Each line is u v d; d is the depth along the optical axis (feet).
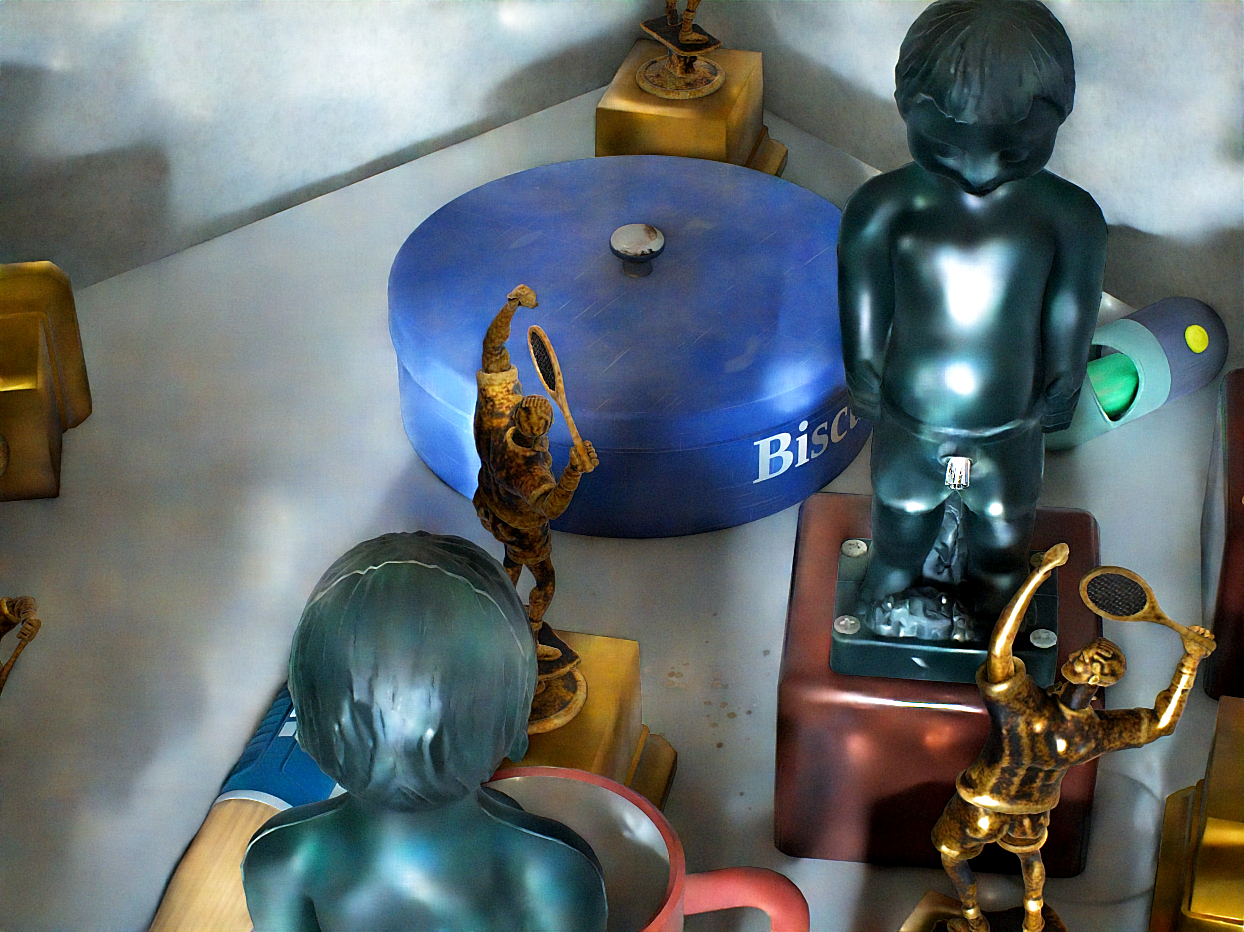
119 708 2.996
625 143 3.765
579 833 2.470
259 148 3.917
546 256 3.398
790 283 3.343
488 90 4.154
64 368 3.349
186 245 3.911
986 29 2.310
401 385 3.378
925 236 2.440
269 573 3.192
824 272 3.366
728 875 2.383
